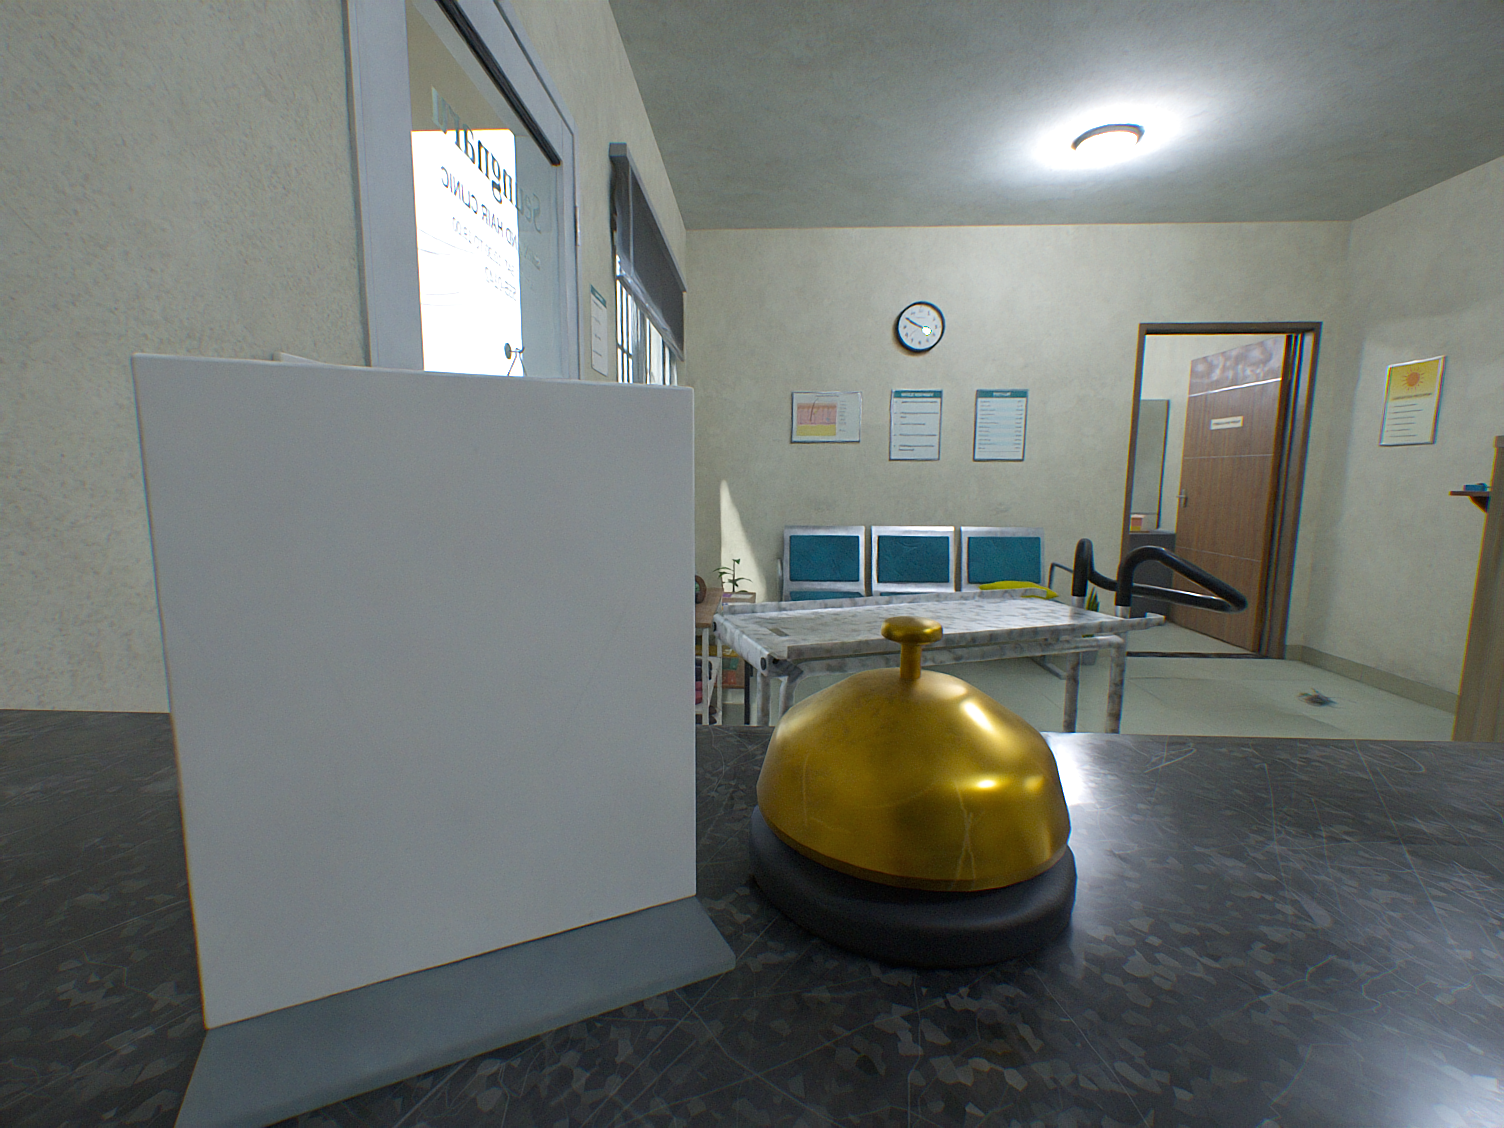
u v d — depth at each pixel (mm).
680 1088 123
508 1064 128
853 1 2225
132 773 250
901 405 4396
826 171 3477
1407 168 3417
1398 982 149
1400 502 3789
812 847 161
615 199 2445
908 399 4389
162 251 604
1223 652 4666
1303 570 4413
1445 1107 120
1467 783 246
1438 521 3574
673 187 3679
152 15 592
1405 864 195
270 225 734
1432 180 3555
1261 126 3012
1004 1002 143
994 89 2730
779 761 177
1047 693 3777
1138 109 2875
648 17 2307
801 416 4437
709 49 2480
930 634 176
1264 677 4092
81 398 534
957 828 150
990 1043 133
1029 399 4357
